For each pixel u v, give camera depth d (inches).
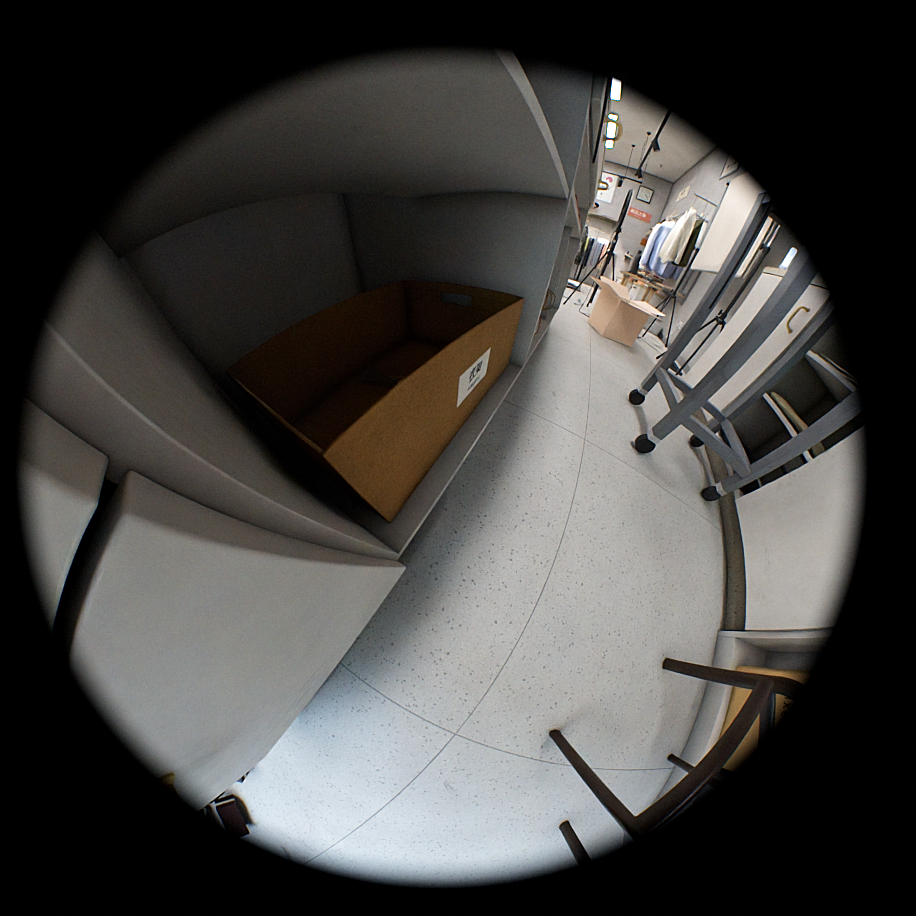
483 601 12.57
